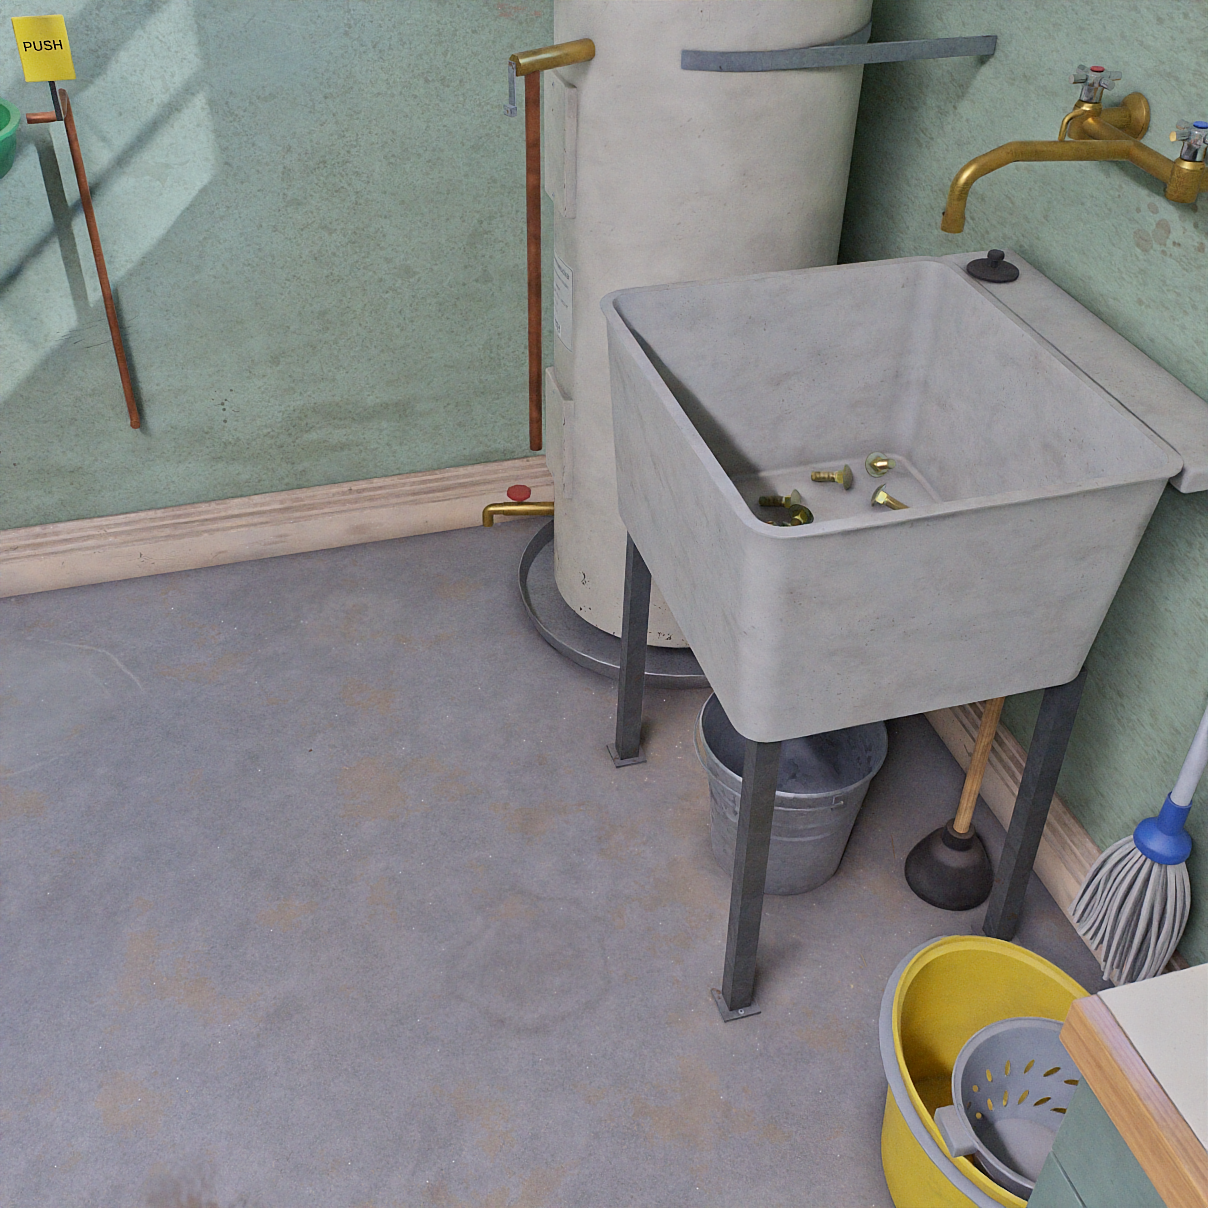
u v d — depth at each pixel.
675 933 2.031
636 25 1.838
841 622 1.502
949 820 2.069
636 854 2.152
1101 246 1.772
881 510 1.973
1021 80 1.882
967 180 1.523
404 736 2.352
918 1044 1.789
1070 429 1.685
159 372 2.475
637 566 2.039
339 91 2.270
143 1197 1.692
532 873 2.117
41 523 2.589
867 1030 1.906
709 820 2.213
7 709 2.383
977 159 1.521
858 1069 1.857
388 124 2.326
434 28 2.253
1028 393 1.761
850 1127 1.788
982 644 1.602
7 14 2.061
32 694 2.415
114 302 2.374
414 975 1.962
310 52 2.220
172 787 2.244
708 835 2.187
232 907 2.052
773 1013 1.925
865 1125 1.791
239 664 2.491
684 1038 1.889
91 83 2.153
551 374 2.355
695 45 1.827
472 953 1.995
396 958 1.985
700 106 1.876
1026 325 1.767
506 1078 1.834
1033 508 1.470
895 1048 1.586
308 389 2.582
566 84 1.972
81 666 2.477
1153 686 1.815
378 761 2.302
